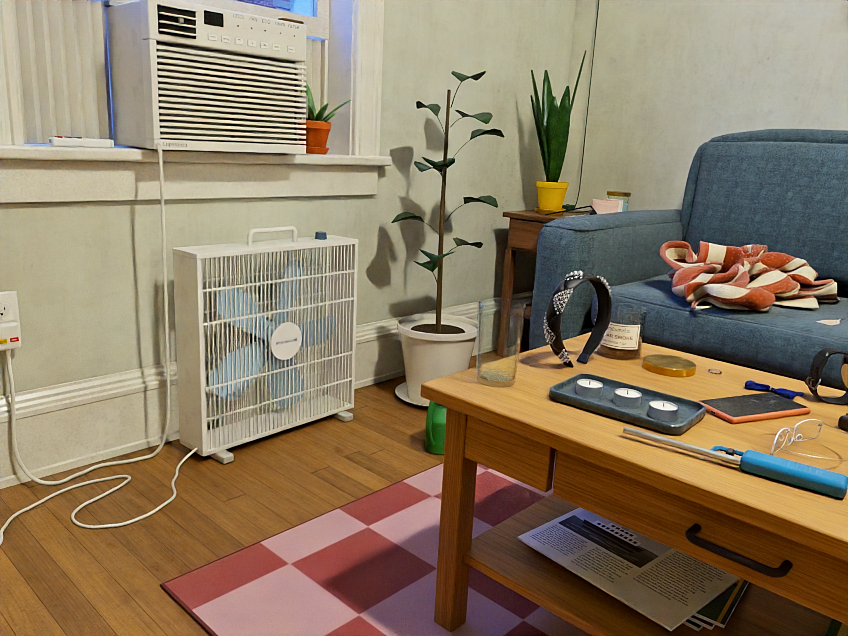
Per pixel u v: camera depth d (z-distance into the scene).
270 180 1.890
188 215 1.756
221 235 1.834
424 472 1.704
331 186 2.044
